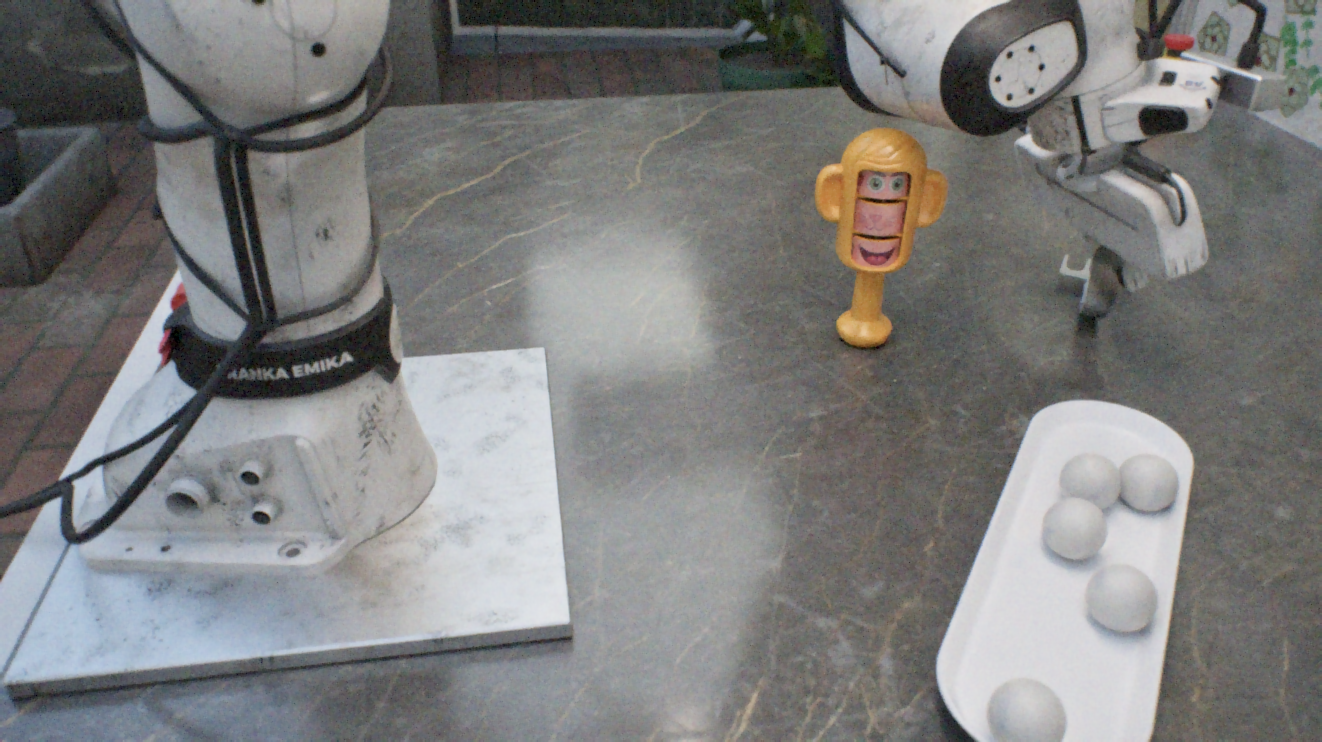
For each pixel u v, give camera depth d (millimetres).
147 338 878
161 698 550
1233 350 855
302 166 510
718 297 935
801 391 803
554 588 600
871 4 757
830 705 546
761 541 655
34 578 632
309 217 536
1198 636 587
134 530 625
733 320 898
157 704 547
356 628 574
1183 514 647
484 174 1190
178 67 442
